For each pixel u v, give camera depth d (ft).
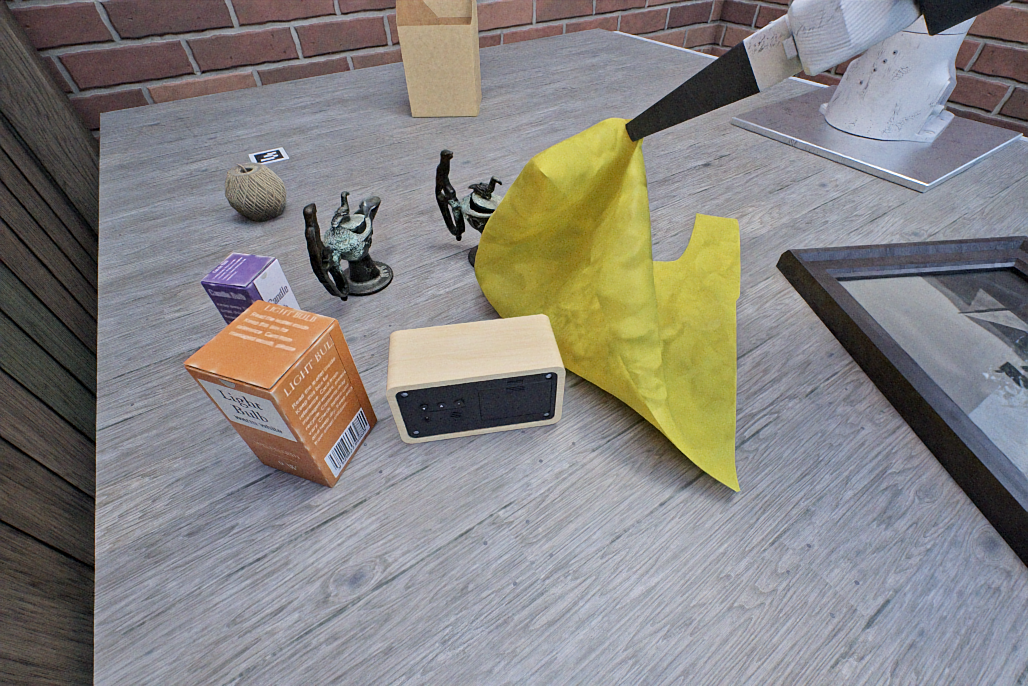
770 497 1.037
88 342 2.512
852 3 0.700
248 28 3.279
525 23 4.324
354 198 2.076
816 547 0.958
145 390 1.283
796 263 1.563
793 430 1.164
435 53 2.562
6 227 2.248
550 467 1.097
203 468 1.106
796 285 1.562
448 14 2.601
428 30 2.484
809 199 2.020
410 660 0.825
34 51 2.753
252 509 1.031
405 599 0.896
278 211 1.941
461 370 1.013
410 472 1.092
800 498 1.035
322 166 2.323
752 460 1.105
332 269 1.407
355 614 0.879
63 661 1.062
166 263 1.726
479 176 2.221
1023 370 1.277
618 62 3.651
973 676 0.799
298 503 1.040
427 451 1.133
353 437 1.100
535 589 0.906
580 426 1.180
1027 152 2.345
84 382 2.293
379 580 0.922
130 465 1.114
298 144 2.531
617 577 0.920
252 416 0.911
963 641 0.836
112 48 2.977
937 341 1.362
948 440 1.070
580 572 0.928
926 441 1.124
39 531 1.593
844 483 1.059
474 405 1.079
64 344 2.280
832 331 1.411
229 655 0.834
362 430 1.133
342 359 0.985
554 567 0.935
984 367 1.286
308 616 0.877
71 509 1.808
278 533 0.992
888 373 1.221
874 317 1.440
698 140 2.506
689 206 1.988
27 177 2.669
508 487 1.062
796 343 1.385
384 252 1.762
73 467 1.926
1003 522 0.962
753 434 1.157
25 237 2.359
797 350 1.364
